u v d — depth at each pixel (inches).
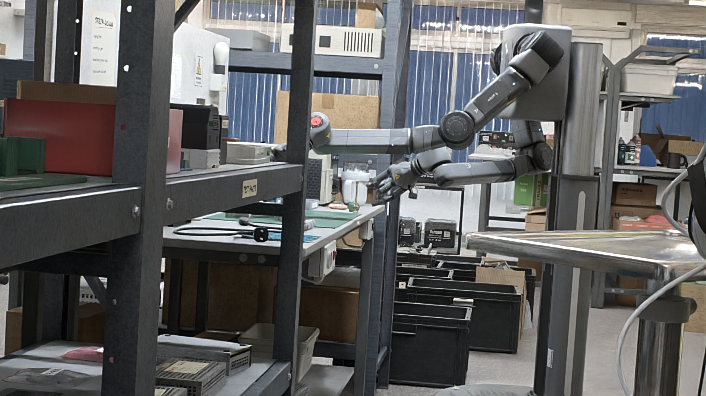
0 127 138.40
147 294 61.95
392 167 154.00
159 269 63.81
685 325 293.89
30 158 58.98
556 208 153.74
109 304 60.91
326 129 142.93
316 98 186.69
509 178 157.78
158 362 101.89
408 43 205.93
